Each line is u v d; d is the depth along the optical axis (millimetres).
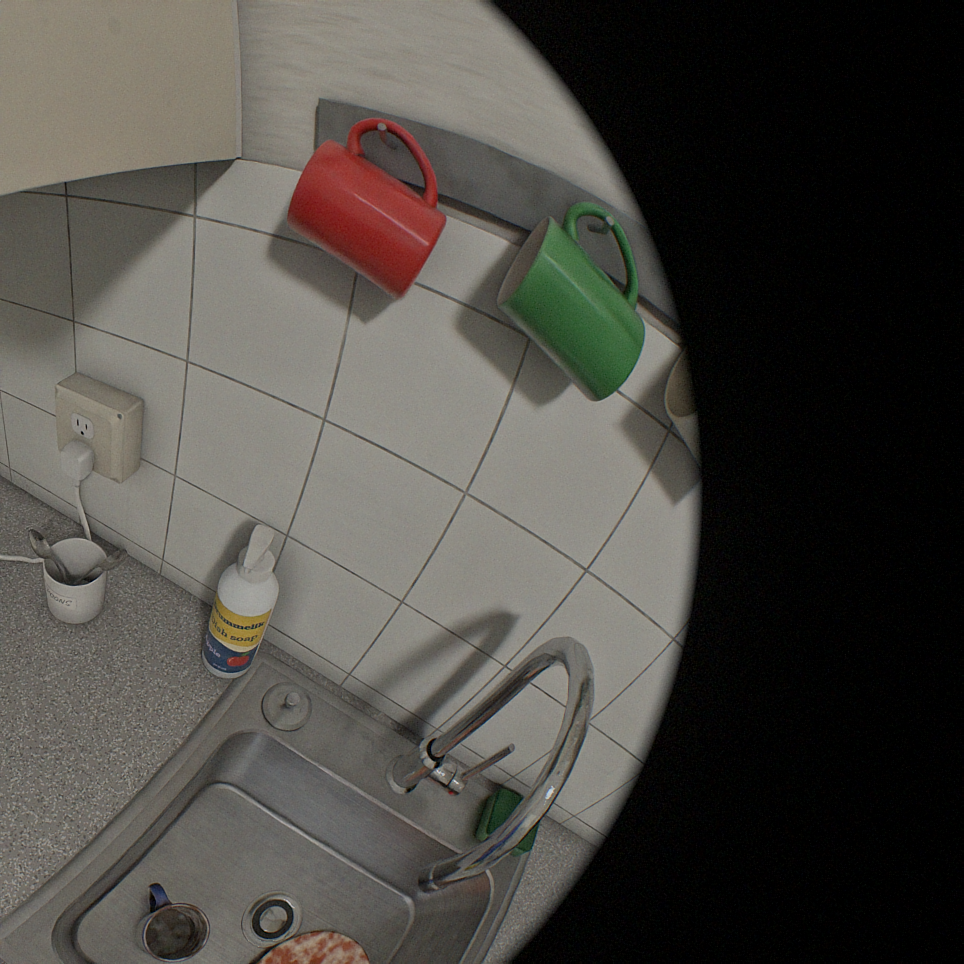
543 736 315
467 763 420
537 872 264
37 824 491
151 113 255
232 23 257
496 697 302
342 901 457
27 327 661
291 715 534
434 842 372
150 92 245
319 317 373
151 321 513
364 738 495
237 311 432
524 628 317
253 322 426
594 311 144
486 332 261
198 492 594
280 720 533
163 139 273
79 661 644
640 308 140
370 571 453
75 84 210
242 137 333
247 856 548
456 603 379
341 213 250
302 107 279
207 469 565
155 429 594
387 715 509
